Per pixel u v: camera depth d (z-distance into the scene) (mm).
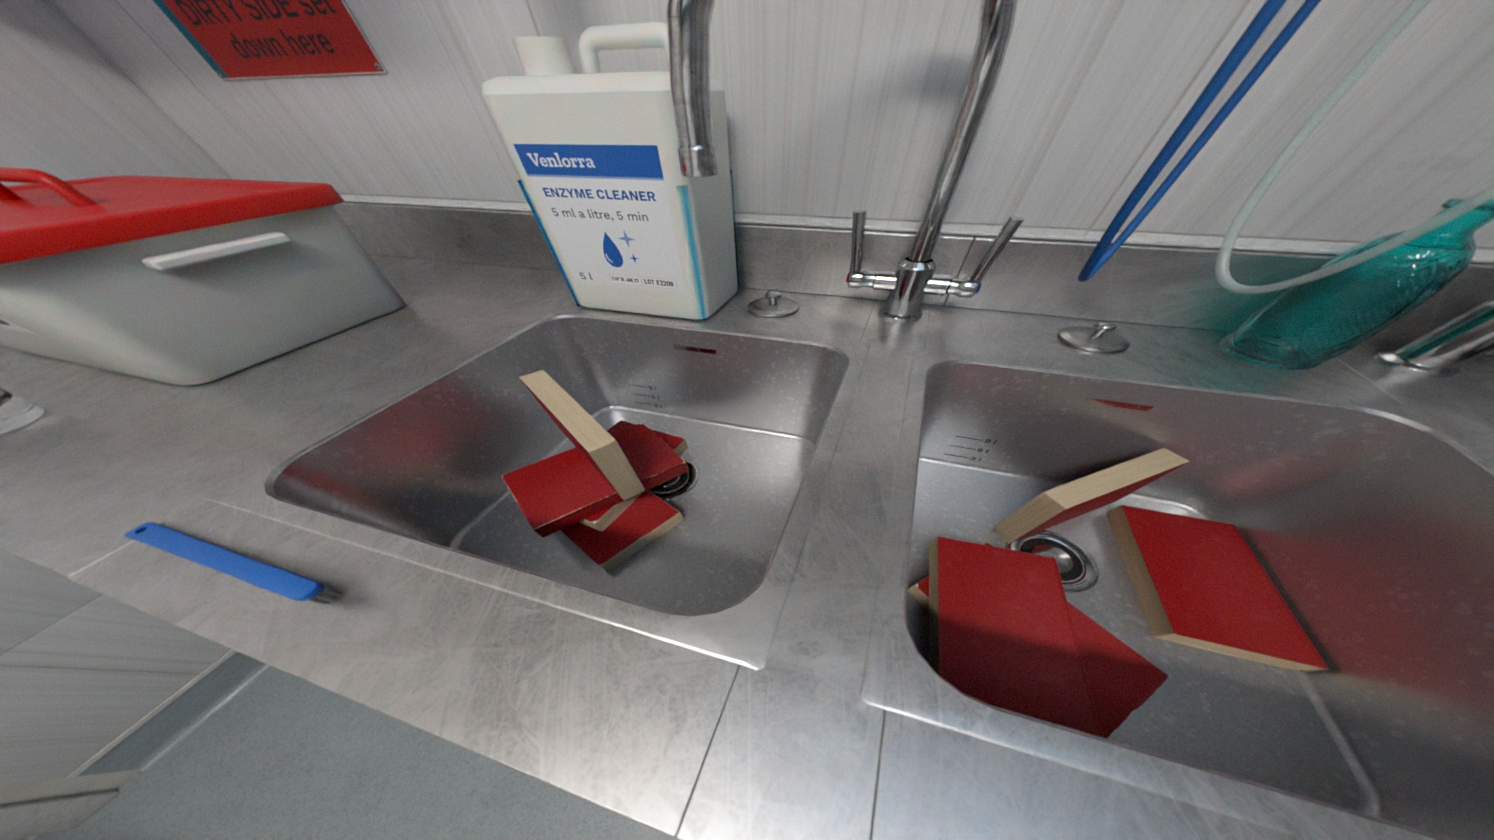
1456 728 260
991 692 295
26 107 513
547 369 527
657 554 441
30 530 260
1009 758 164
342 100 513
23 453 318
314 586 207
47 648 646
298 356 435
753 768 162
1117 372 384
